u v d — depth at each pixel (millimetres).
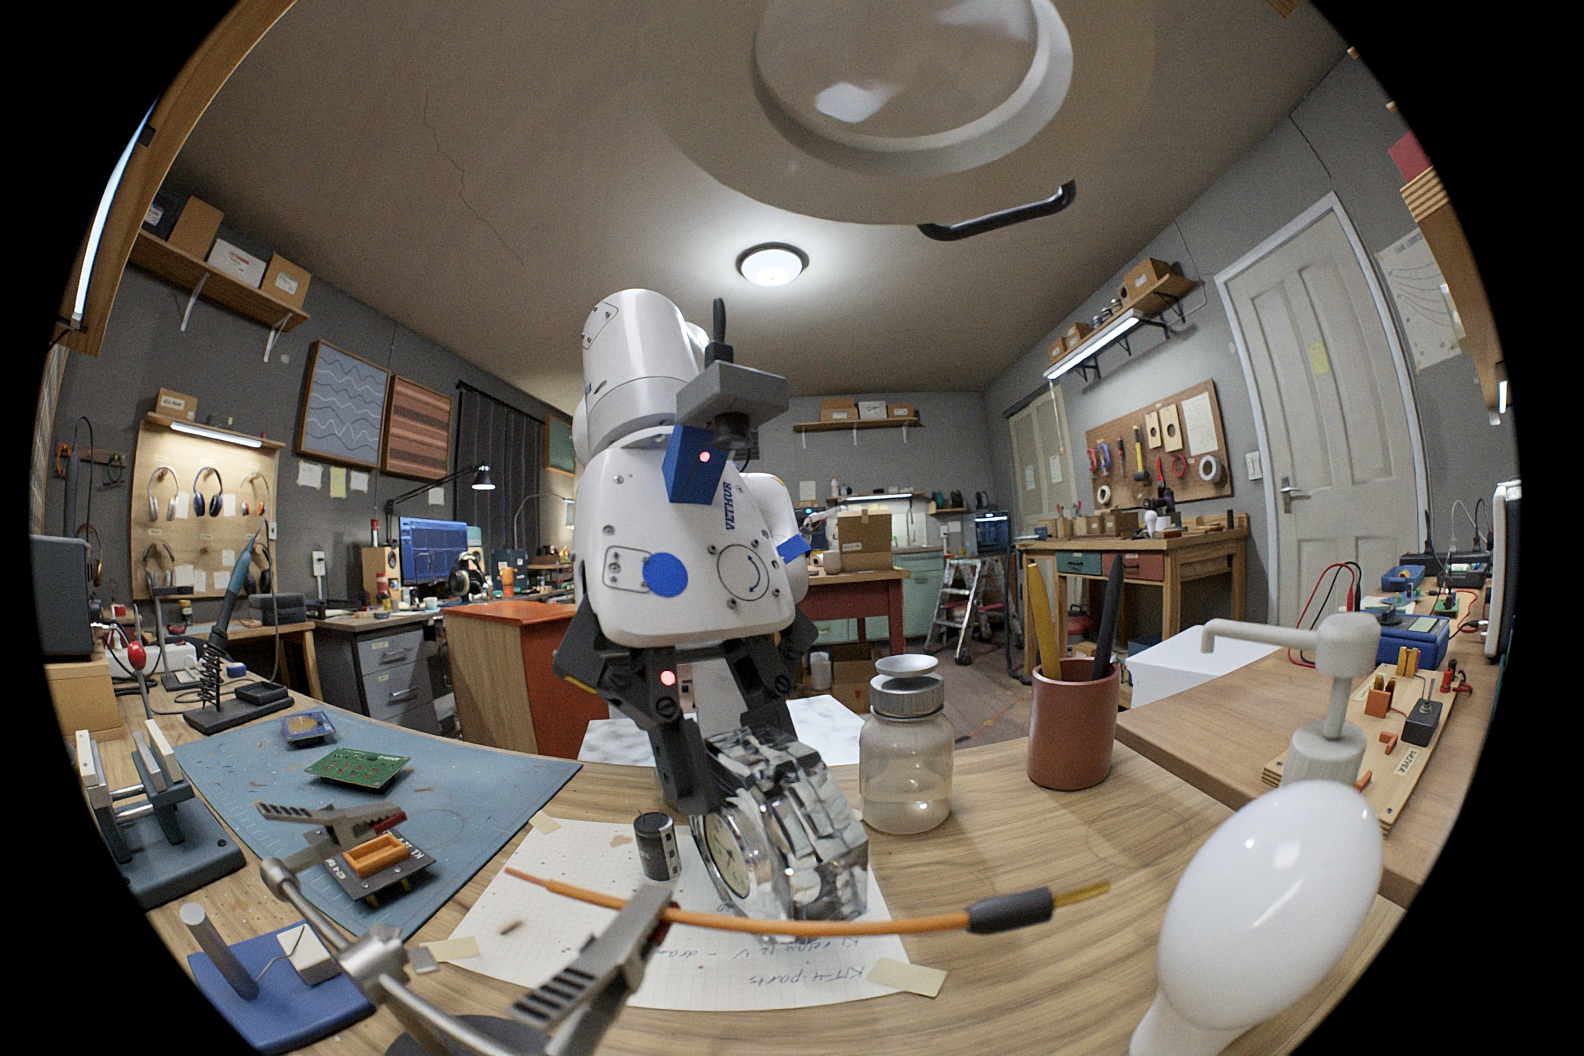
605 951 61
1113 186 1323
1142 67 55
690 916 80
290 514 1342
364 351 1796
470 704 1630
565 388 3720
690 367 264
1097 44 54
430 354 2398
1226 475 1445
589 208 1593
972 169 124
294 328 1254
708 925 78
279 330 1157
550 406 4129
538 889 167
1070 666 282
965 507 4217
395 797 216
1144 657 907
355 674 1222
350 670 1261
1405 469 415
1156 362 1875
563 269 2014
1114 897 121
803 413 4586
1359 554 674
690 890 183
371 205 1098
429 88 707
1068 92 77
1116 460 2367
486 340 2587
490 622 1542
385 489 2046
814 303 2680
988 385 4305
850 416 4331
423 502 2390
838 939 143
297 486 1389
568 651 167
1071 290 2324
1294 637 75
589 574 185
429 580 2112
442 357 2528
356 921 89
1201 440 1598
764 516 638
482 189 1291
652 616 181
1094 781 221
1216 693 280
